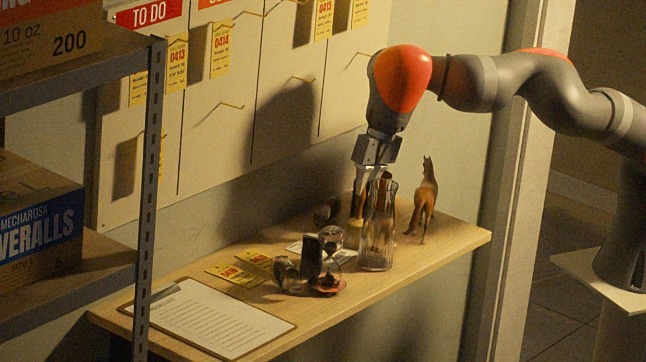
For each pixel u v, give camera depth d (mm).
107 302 3994
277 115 4262
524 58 4356
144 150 3280
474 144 5102
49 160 3707
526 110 5071
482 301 5349
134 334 3375
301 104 4326
